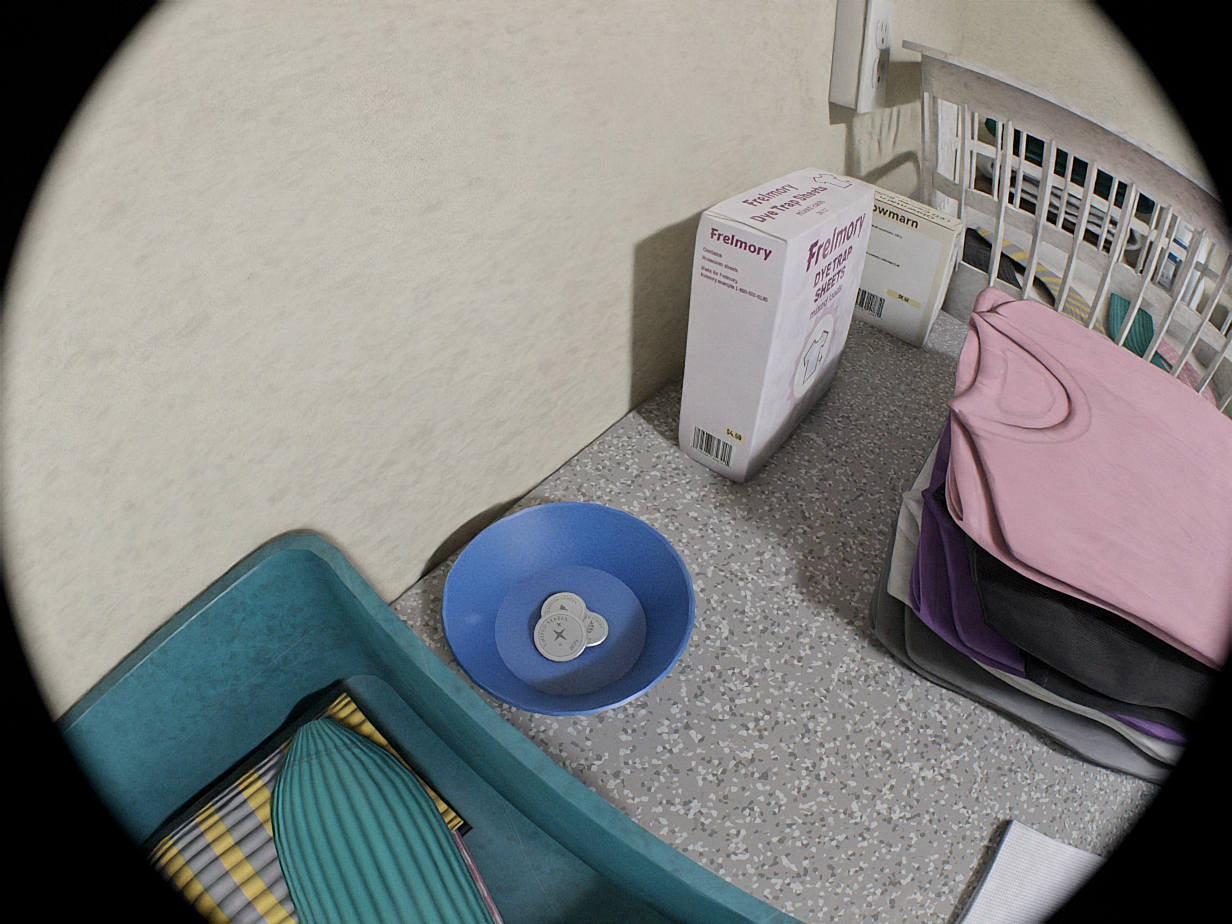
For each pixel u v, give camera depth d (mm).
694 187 325
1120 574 156
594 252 284
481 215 217
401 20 142
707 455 337
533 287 262
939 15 584
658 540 270
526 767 137
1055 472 198
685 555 298
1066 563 164
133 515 140
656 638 250
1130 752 165
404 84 159
